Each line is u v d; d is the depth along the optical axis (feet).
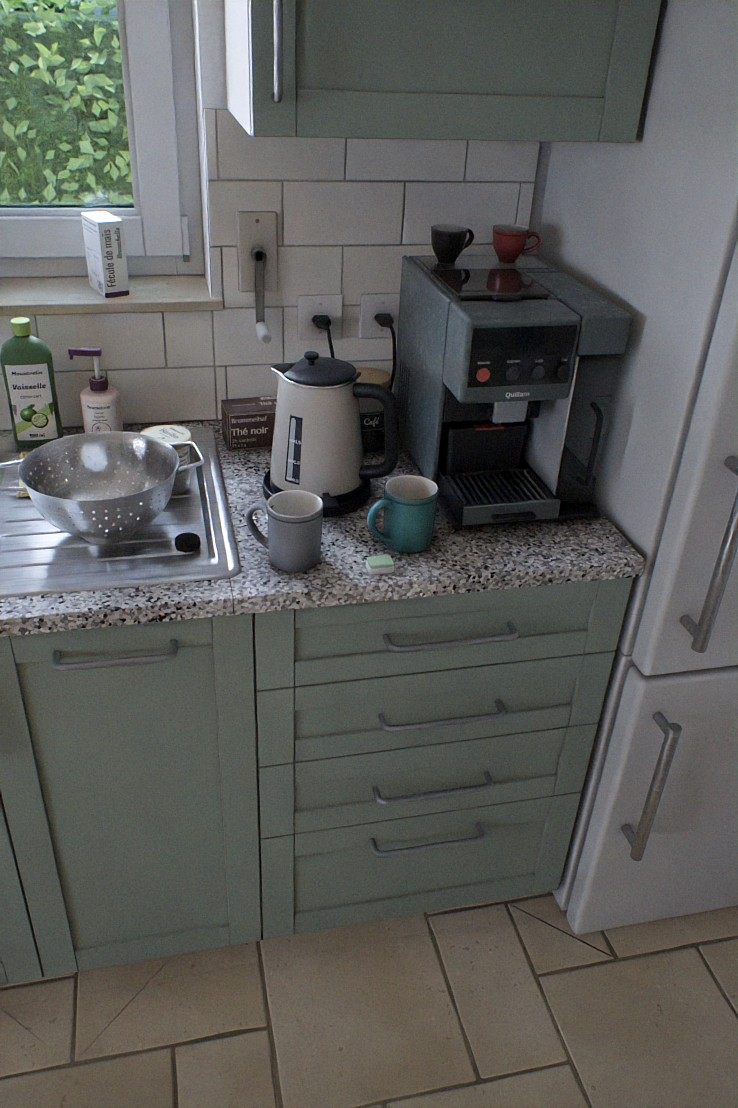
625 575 4.521
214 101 4.813
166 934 5.309
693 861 5.697
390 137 4.021
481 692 4.847
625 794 5.185
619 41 4.022
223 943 5.445
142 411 5.606
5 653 4.027
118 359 5.401
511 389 4.381
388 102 3.944
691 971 5.826
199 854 5.022
